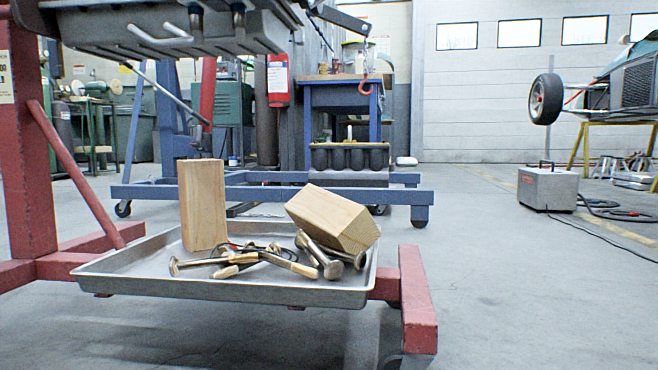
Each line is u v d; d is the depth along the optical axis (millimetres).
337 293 579
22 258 871
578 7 5374
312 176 2117
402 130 6072
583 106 4525
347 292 575
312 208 840
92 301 1001
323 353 754
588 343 783
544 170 2178
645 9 5250
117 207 2035
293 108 2842
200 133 2232
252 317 906
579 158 3856
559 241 1531
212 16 673
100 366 716
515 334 820
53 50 4064
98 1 678
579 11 5378
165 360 734
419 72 5702
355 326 860
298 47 3037
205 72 2216
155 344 791
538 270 1206
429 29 5716
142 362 728
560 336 811
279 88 2597
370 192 1758
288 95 2646
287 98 2637
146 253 840
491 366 708
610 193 2761
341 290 569
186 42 620
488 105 5670
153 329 853
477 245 1484
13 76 818
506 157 5672
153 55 815
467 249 1433
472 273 1184
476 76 5647
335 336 817
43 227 891
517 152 5640
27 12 680
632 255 1348
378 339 804
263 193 1839
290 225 1013
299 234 806
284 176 2642
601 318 889
